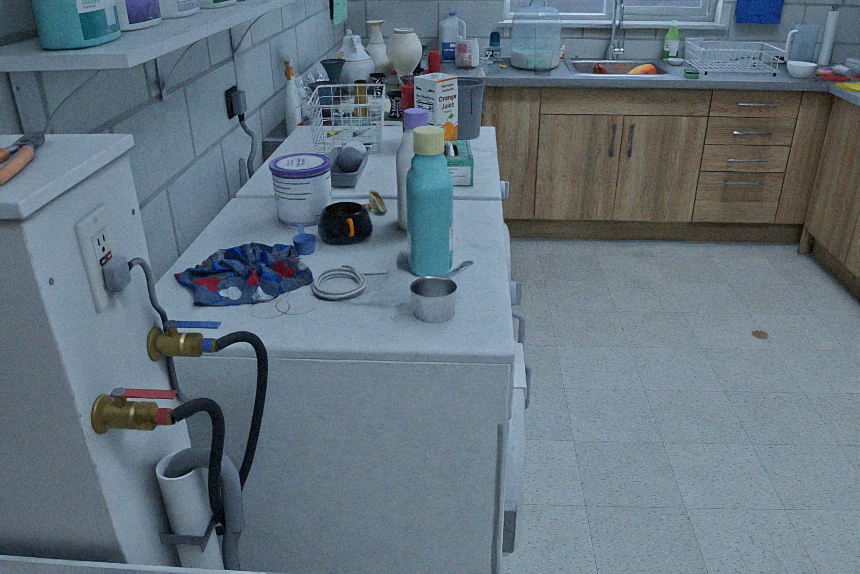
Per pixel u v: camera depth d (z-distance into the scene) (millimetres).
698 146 3518
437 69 3072
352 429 1170
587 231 3838
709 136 3490
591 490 2152
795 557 1900
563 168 3613
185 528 977
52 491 833
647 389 2622
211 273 1334
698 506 2083
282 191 1504
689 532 1992
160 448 986
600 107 3456
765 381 2656
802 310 3147
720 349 2863
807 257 3656
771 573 1854
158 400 978
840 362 2764
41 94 1164
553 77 3386
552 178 3642
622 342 2921
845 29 3743
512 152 3589
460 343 1109
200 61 1856
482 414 1140
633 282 3412
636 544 1957
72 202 754
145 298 934
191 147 1816
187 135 1787
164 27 1193
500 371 1099
